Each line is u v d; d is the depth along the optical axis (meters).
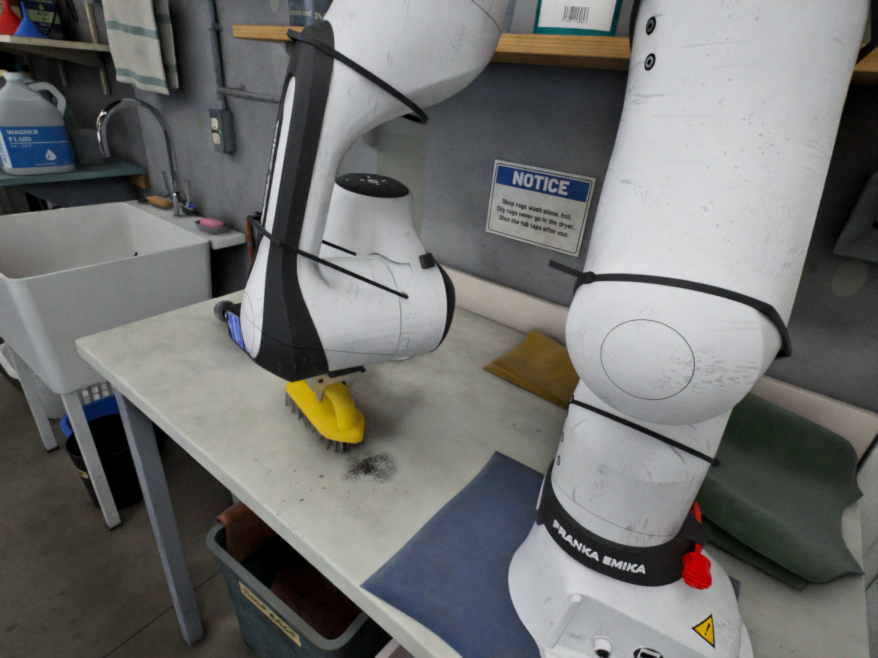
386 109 0.311
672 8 0.240
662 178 0.246
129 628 1.256
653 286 0.224
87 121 1.956
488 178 0.926
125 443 1.668
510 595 0.471
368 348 0.386
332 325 0.360
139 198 1.897
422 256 0.397
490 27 0.307
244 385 0.741
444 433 0.680
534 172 0.863
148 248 1.693
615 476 0.345
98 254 1.697
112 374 0.743
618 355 0.235
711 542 0.541
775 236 0.228
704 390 0.224
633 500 0.347
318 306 0.353
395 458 0.628
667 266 0.224
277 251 0.331
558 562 0.406
